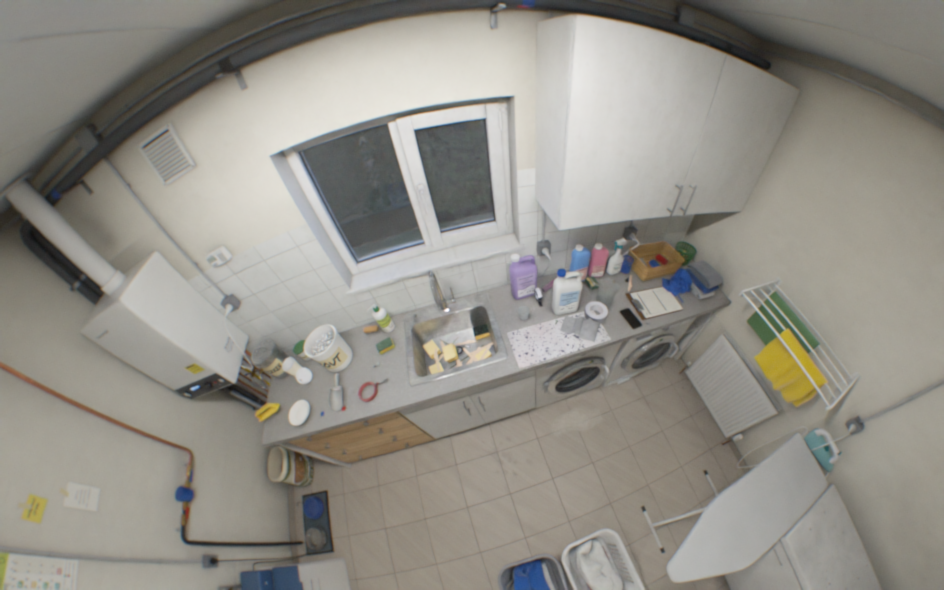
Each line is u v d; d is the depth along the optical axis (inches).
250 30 11.74
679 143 35.09
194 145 16.97
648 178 39.52
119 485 15.05
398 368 51.88
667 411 85.05
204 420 39.90
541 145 38.52
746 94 28.95
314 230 37.94
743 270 59.12
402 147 36.91
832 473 42.74
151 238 20.06
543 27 23.80
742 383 64.67
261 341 44.83
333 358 47.21
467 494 69.55
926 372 22.76
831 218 34.39
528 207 51.20
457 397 55.88
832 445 39.48
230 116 17.72
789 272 47.06
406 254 54.36
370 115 27.83
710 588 53.66
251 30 11.64
